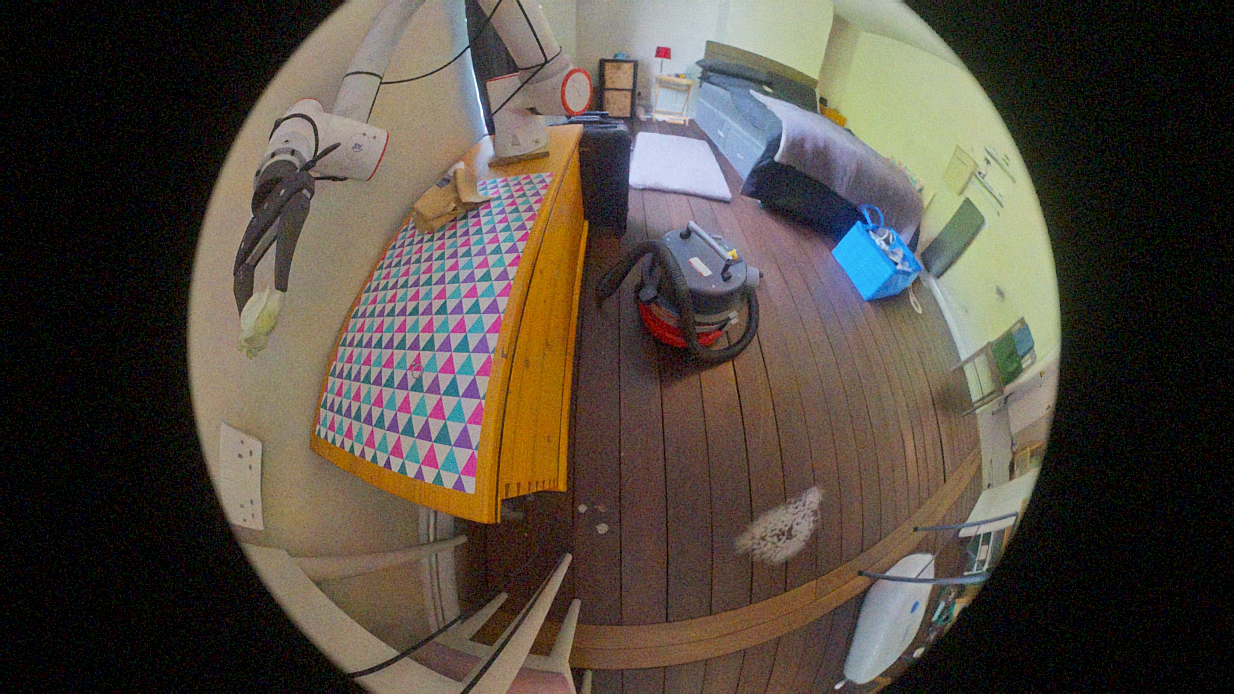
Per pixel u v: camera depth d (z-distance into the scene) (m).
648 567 0.566
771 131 0.920
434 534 0.472
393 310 0.299
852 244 1.103
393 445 0.209
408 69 0.244
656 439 0.764
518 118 0.443
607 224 1.119
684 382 0.860
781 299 1.066
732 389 0.851
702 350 0.776
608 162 0.847
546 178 0.472
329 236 0.244
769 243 1.267
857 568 0.460
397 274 0.336
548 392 0.539
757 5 0.845
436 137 0.481
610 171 0.881
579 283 0.906
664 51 1.662
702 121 2.074
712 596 0.505
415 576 0.337
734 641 0.394
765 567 0.542
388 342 0.273
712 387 0.854
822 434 0.763
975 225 0.567
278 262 0.058
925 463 0.628
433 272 0.336
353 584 0.142
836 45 1.002
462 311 0.301
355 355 0.258
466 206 0.406
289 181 0.054
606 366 0.879
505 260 0.346
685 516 0.647
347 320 0.288
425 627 0.249
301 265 0.190
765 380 0.870
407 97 0.301
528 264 0.347
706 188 1.411
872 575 0.371
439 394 0.246
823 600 0.422
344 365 0.248
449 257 0.352
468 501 0.195
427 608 0.302
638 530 0.625
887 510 0.563
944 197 0.881
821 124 0.945
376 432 0.212
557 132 0.646
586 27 1.491
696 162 1.627
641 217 1.297
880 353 0.948
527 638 0.171
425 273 0.335
